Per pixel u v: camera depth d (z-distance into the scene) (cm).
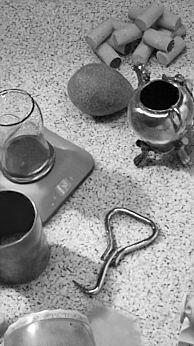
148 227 98.9
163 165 104.3
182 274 94.5
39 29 122.2
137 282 94.5
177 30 116.0
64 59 117.8
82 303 93.7
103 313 92.6
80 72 105.6
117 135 108.2
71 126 110.0
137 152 106.1
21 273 93.9
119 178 103.9
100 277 94.4
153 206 100.7
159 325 91.0
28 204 93.5
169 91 101.4
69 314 83.1
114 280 95.0
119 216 100.4
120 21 118.0
